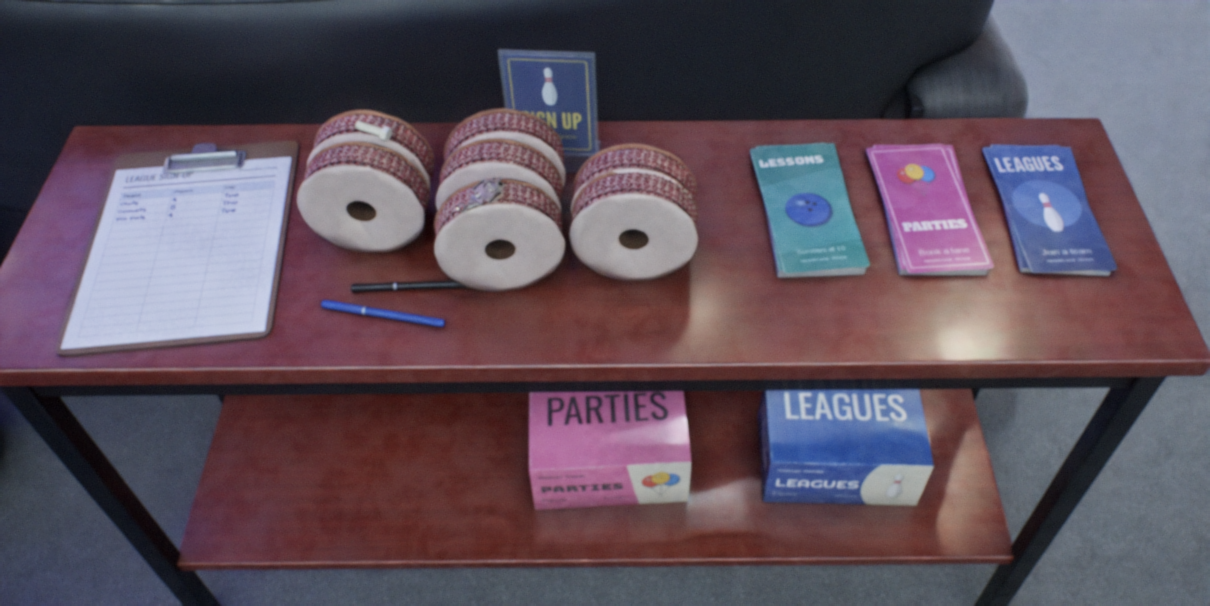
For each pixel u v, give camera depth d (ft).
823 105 5.263
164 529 5.853
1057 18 9.027
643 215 3.512
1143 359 3.538
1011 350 3.565
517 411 5.501
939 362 3.536
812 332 3.621
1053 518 4.544
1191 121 8.117
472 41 4.344
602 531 5.039
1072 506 4.459
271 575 5.667
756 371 3.554
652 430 4.959
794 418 5.000
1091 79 8.468
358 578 5.653
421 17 4.234
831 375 3.575
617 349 3.577
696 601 5.556
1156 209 7.481
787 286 3.761
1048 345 3.578
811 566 5.684
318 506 5.137
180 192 4.084
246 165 4.185
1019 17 9.040
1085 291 3.738
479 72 4.477
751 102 5.043
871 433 4.941
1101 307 3.689
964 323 3.644
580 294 3.742
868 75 5.223
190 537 5.030
